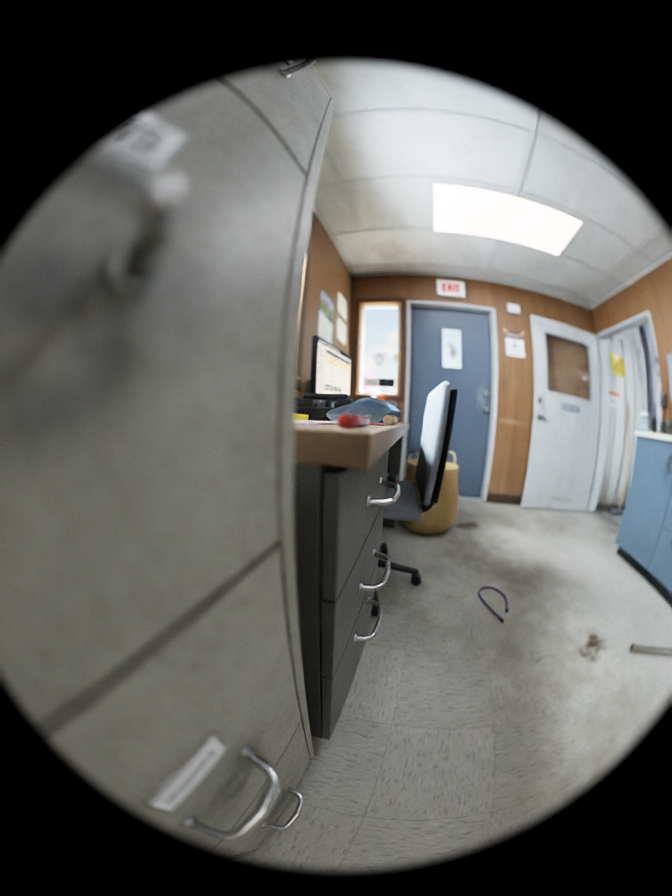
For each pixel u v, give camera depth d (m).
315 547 0.244
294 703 0.212
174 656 0.075
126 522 0.063
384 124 0.378
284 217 0.114
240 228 0.084
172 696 0.066
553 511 2.009
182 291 0.070
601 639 0.456
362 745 0.359
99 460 0.052
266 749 0.138
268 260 0.115
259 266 0.109
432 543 1.520
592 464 1.810
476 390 2.278
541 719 0.286
